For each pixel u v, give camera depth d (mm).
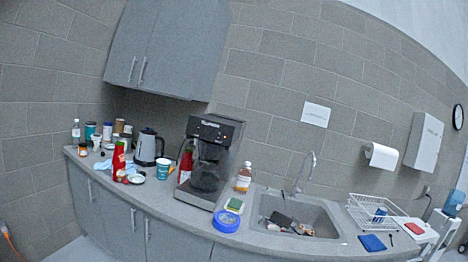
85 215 826
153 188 777
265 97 1132
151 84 913
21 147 430
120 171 697
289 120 1115
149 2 887
